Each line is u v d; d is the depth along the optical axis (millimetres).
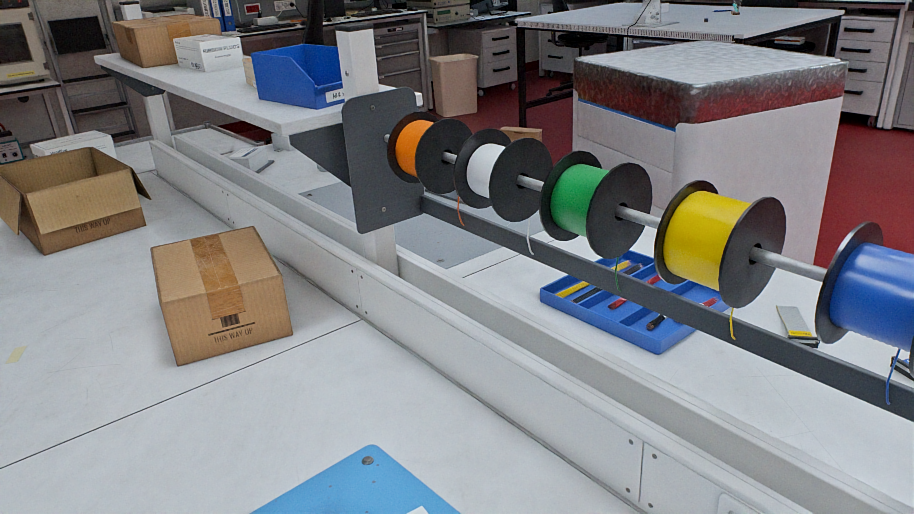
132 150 2438
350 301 1167
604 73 2594
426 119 974
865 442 812
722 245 587
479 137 849
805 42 5445
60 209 1456
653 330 1056
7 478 840
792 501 662
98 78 5161
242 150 1960
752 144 2362
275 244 1371
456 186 849
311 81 1025
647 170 2481
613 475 753
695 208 617
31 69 4509
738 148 2342
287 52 1156
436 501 762
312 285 1272
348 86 1002
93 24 5090
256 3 5801
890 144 4766
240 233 1232
